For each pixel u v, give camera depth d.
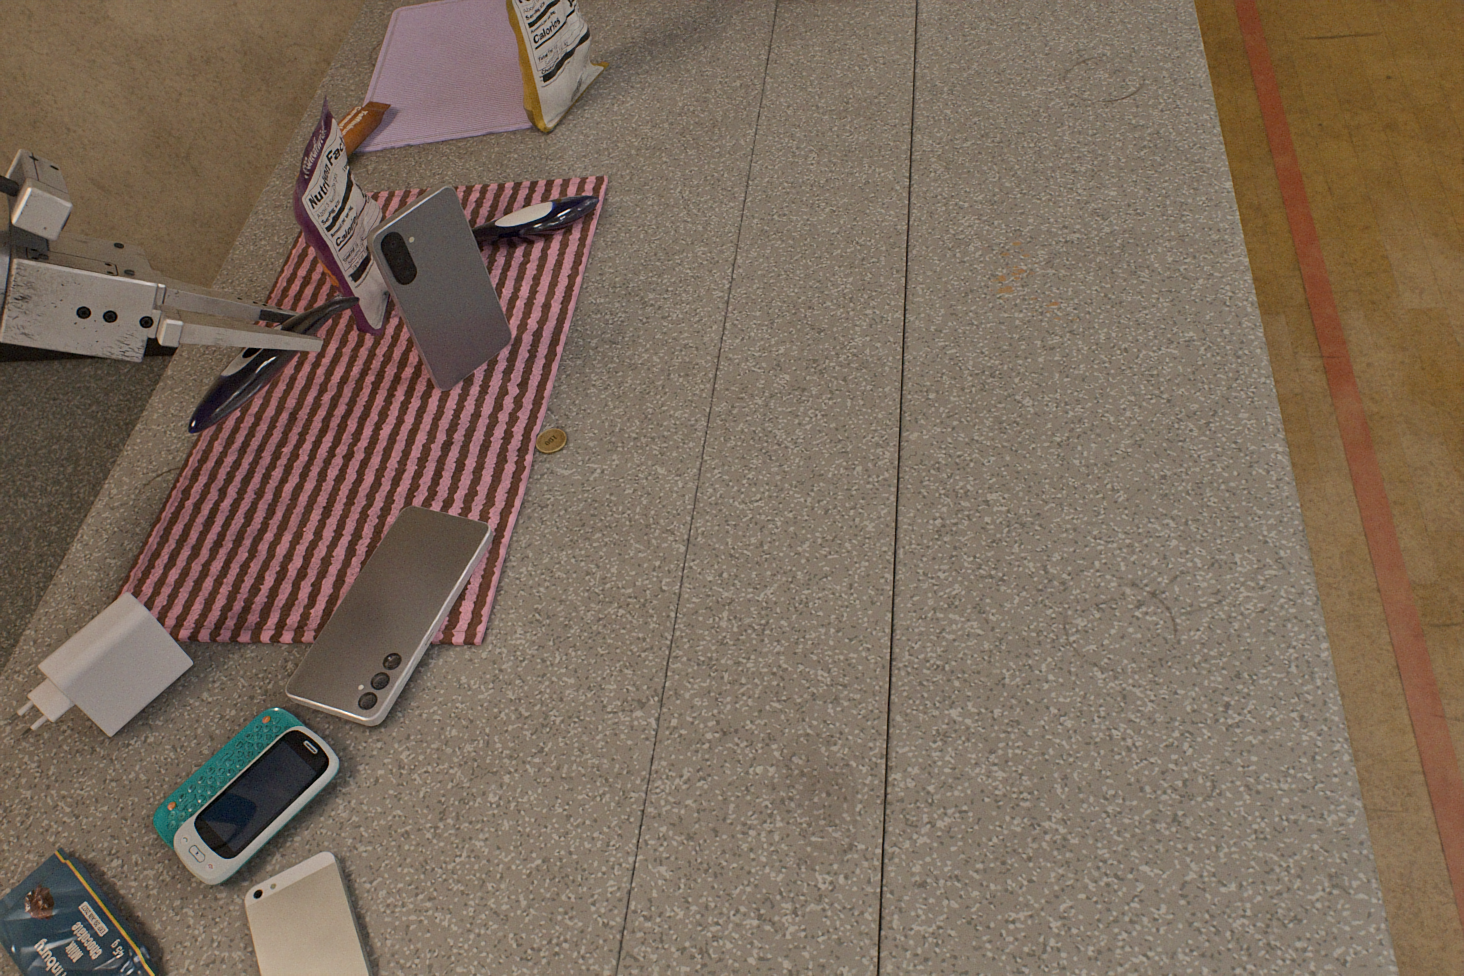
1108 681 0.783
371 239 0.935
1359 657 1.733
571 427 1.008
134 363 2.644
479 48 1.406
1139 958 0.676
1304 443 1.976
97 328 0.803
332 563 0.956
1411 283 2.145
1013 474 0.898
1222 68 2.610
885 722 0.793
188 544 0.997
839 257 1.080
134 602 0.873
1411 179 2.304
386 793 0.826
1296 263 2.224
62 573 1.008
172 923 0.794
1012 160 1.120
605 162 1.230
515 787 0.811
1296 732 0.740
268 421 1.072
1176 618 0.802
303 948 0.759
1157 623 0.802
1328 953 0.661
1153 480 0.873
